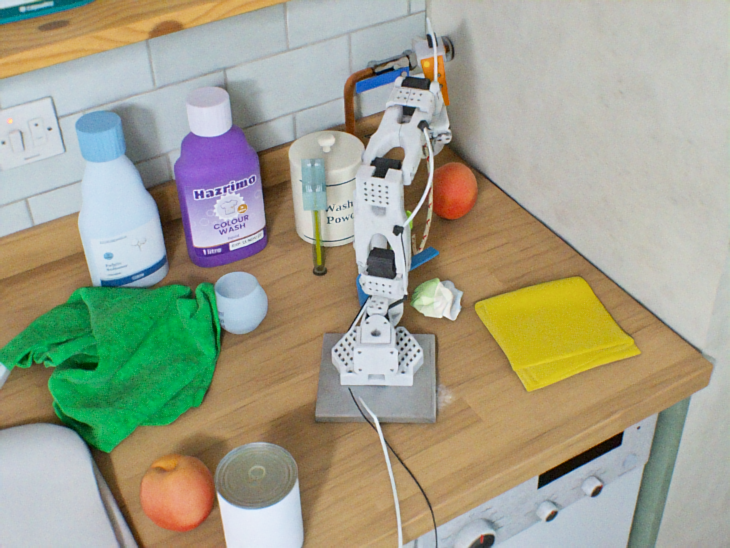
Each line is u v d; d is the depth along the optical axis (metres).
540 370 1.260
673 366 1.274
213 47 1.428
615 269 1.405
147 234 1.364
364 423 1.213
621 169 1.321
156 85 1.415
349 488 1.140
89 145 1.263
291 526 1.032
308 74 1.536
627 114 1.275
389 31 1.571
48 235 1.433
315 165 1.354
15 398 1.257
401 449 1.181
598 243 1.419
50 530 1.057
